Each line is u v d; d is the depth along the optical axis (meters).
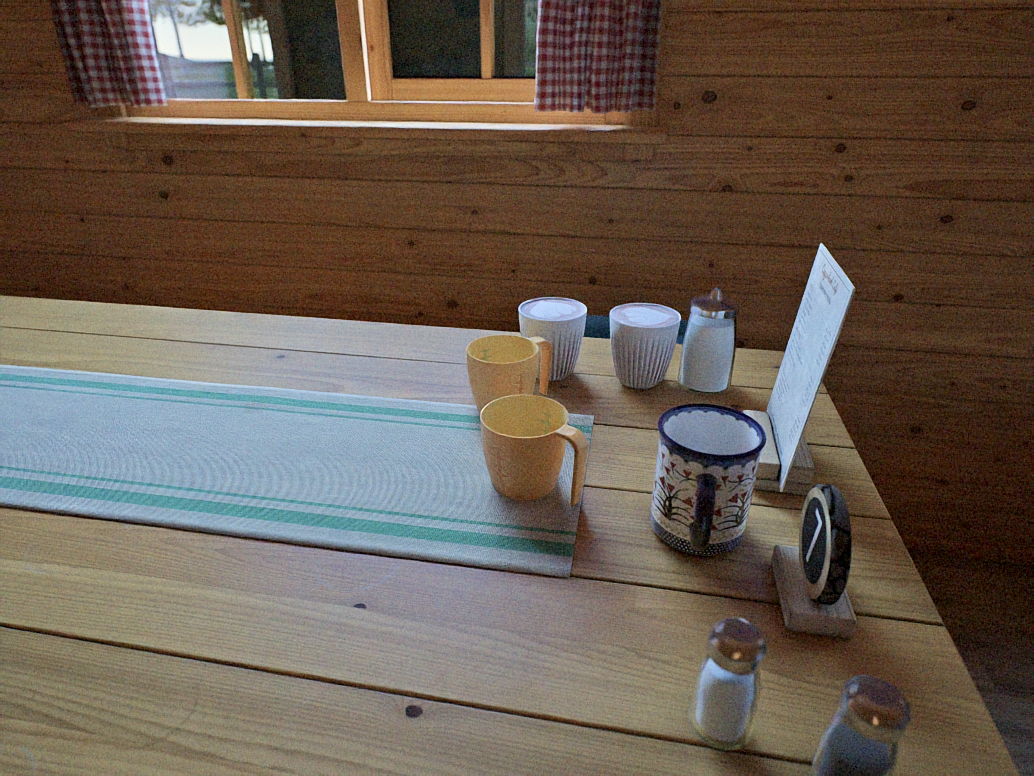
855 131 1.293
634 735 0.428
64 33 1.443
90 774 0.403
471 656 0.481
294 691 0.455
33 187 1.700
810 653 0.483
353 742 0.421
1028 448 1.514
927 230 1.348
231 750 0.416
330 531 0.605
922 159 1.293
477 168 1.464
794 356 0.681
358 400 0.834
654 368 0.836
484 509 0.634
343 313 1.694
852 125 1.289
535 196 1.467
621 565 0.567
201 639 0.496
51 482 0.675
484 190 1.483
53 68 1.546
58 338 1.021
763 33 1.249
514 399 0.677
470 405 0.822
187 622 0.510
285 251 1.646
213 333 1.039
